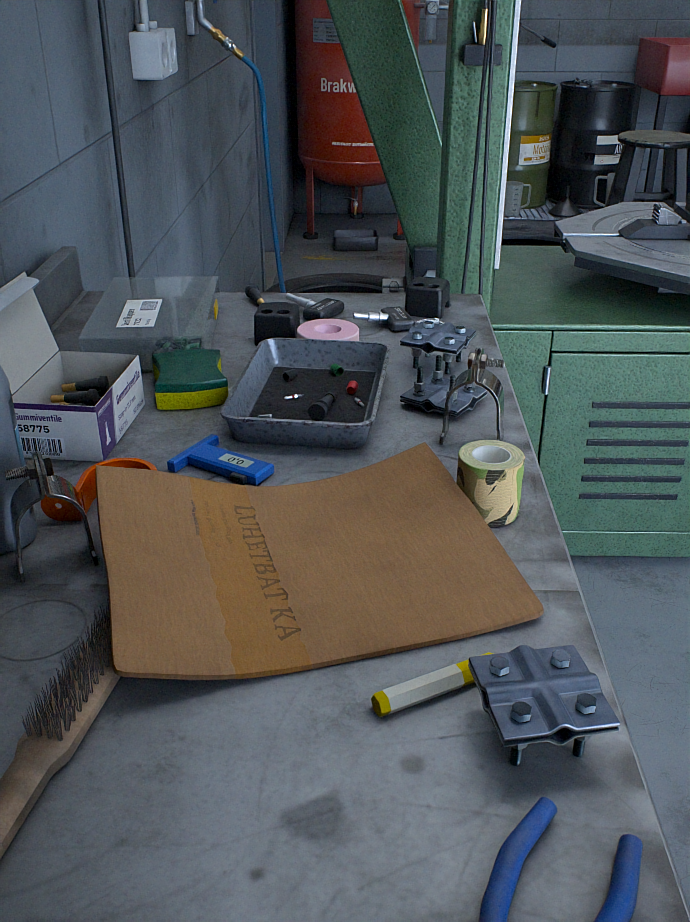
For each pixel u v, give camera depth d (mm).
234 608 594
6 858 439
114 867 435
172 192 1938
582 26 4681
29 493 619
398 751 500
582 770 488
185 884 427
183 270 2064
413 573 634
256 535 676
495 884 414
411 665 561
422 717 522
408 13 4183
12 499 634
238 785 479
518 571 624
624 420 1942
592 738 508
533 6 4641
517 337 1861
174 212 1961
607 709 481
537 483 759
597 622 1952
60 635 586
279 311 1029
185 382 873
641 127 4912
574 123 4540
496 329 1856
